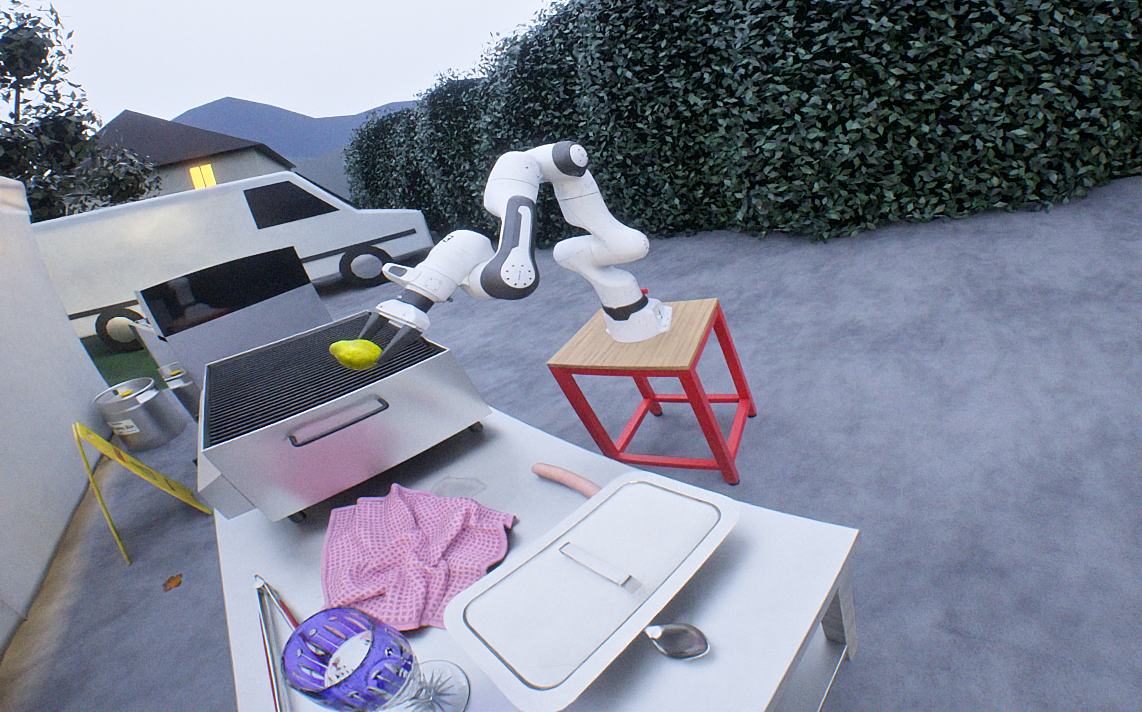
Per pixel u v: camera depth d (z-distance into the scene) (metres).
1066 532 0.275
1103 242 1.204
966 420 0.736
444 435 0.565
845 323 1.566
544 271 3.814
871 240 2.408
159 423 1.218
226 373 0.628
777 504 0.687
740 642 0.133
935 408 0.844
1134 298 0.804
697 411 0.825
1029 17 1.592
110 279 2.869
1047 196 1.833
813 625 0.135
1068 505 0.328
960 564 0.318
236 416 0.444
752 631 0.143
